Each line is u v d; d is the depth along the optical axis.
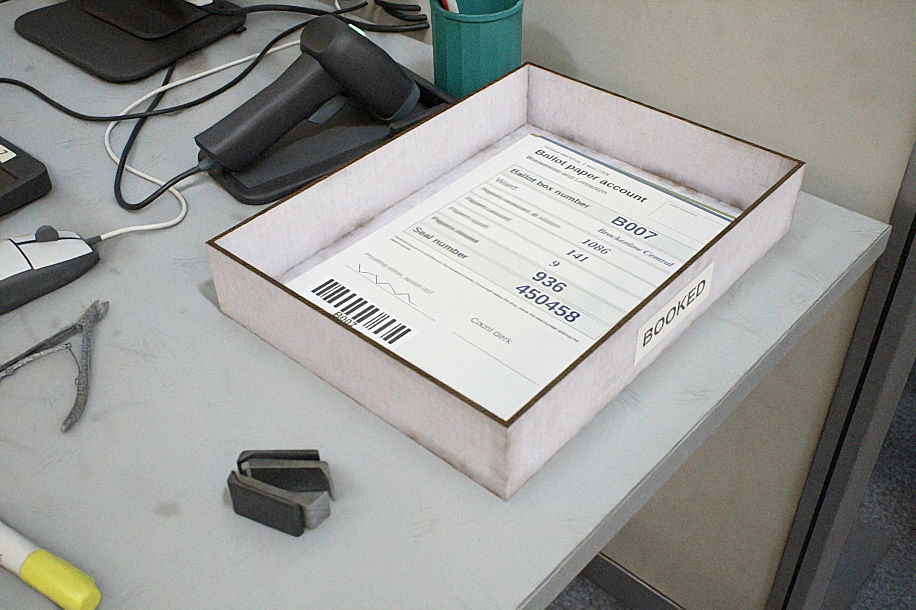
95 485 0.562
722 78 0.813
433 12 0.839
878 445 0.965
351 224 0.740
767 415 0.967
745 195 0.748
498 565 0.516
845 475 0.931
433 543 0.527
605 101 0.794
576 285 0.682
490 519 0.539
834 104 0.756
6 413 0.607
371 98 0.816
